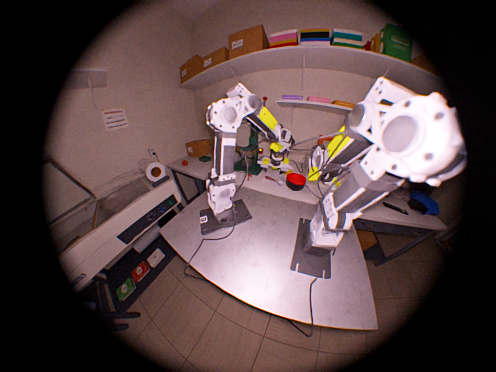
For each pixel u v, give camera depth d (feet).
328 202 0.617
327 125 2.424
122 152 1.749
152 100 2.115
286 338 0.818
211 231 1.038
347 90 1.665
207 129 4.239
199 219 1.209
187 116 3.686
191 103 3.613
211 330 0.949
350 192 0.404
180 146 3.827
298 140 3.045
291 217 1.260
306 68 1.813
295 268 0.680
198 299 1.583
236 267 0.733
